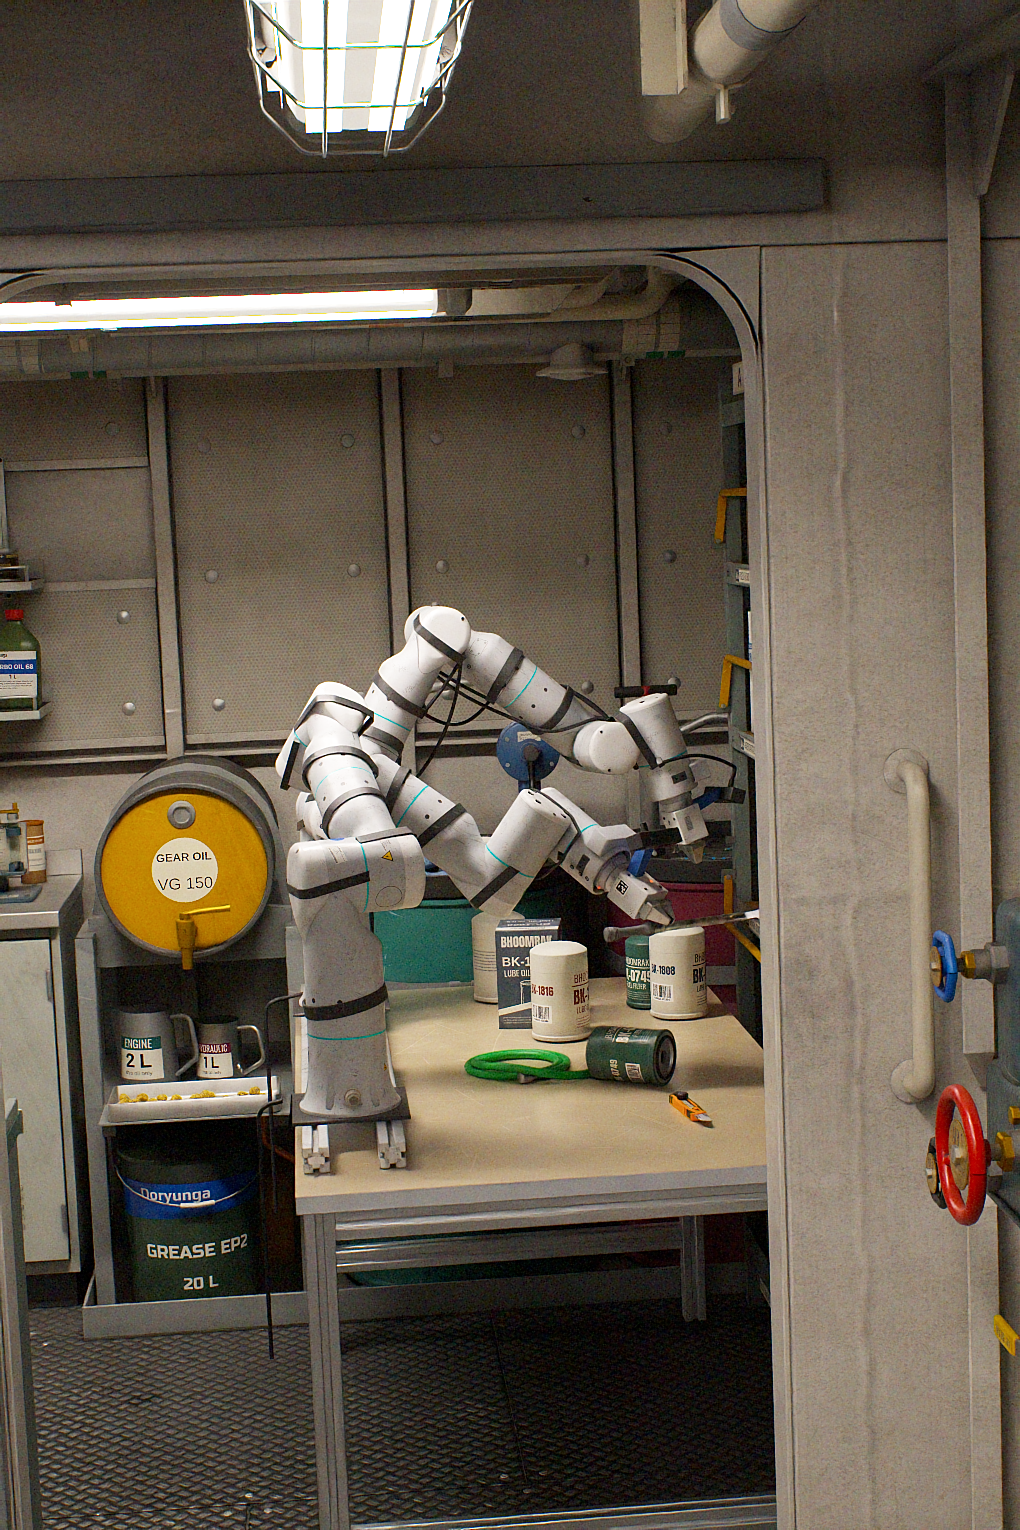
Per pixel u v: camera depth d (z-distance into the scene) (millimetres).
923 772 2560
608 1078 3888
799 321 2545
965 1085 2657
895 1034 2643
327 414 5441
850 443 2565
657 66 1987
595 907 5656
